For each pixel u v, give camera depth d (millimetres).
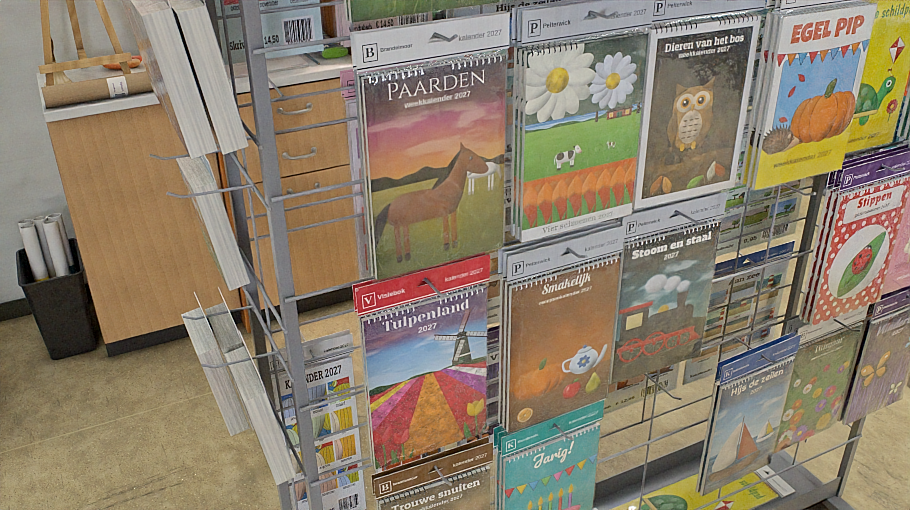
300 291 2976
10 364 2835
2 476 2376
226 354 1333
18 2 2639
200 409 2626
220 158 2648
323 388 1681
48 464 2418
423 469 1362
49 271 2895
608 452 2440
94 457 2443
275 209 1107
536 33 1092
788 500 2107
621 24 1146
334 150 2791
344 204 2899
